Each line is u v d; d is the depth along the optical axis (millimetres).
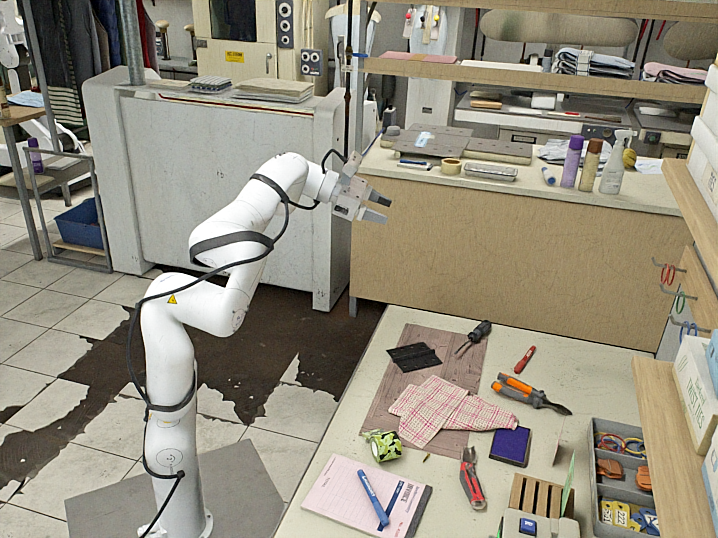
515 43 5331
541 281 2975
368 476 1207
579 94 4519
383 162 3026
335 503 1145
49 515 2169
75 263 3789
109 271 3735
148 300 1049
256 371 2955
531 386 1492
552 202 2782
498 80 2609
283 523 1110
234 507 1371
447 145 3159
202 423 2613
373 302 3567
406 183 2949
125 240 3596
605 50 5152
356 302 3369
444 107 5221
